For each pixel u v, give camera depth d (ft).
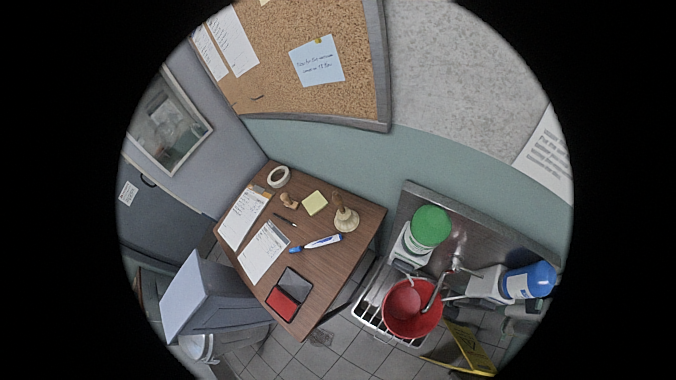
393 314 2.246
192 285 0.981
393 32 0.344
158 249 2.893
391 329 1.597
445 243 1.230
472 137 0.518
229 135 1.759
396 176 1.097
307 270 1.396
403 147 0.840
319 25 0.389
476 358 1.127
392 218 1.720
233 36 0.514
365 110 0.720
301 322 1.133
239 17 0.372
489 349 1.746
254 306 1.829
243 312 1.670
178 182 1.330
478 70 0.290
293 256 1.498
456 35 0.236
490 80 0.286
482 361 1.026
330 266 1.378
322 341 2.975
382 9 0.263
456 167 0.706
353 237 1.484
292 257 1.494
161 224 2.946
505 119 0.348
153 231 2.680
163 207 2.935
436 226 0.736
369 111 0.712
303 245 1.543
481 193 0.704
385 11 0.276
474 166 0.620
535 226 0.510
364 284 3.618
